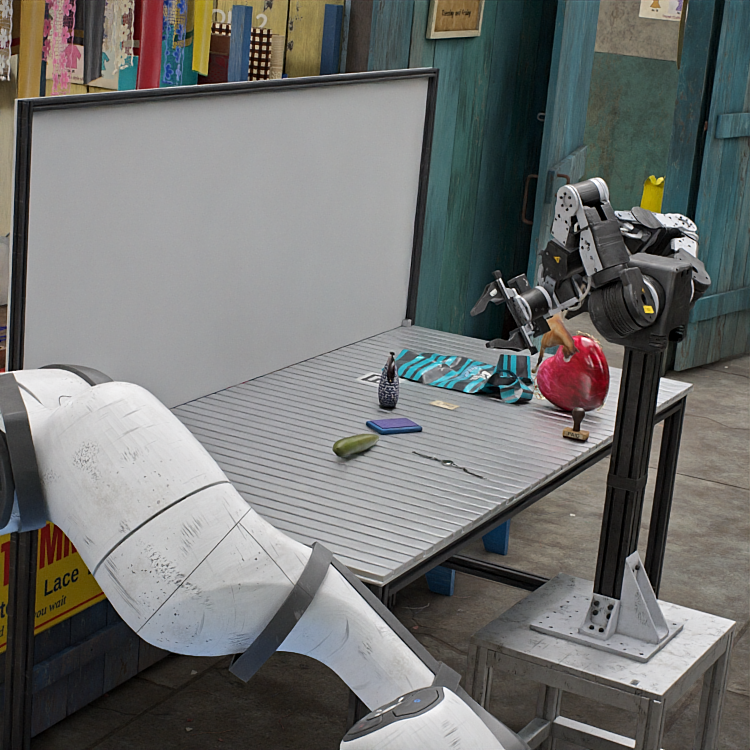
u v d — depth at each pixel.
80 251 3.182
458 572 4.998
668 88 8.630
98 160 3.175
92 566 1.115
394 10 4.433
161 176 3.365
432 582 4.826
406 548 2.897
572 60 5.192
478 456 3.432
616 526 3.399
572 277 3.348
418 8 4.554
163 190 3.381
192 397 3.630
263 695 4.109
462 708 1.020
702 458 6.319
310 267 3.970
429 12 4.607
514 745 1.122
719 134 7.177
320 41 4.440
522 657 3.337
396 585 2.846
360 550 2.873
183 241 3.480
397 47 4.491
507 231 5.463
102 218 3.222
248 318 3.769
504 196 5.380
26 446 1.115
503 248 5.460
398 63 4.515
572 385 3.767
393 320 4.415
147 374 3.461
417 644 1.153
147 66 3.708
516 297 3.263
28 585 3.181
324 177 3.944
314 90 3.824
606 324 3.143
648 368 3.304
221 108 3.506
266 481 3.172
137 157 3.282
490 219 5.307
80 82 4.791
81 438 1.110
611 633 3.418
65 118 3.065
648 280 3.214
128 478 1.097
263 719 3.988
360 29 4.381
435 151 4.833
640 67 8.674
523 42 5.272
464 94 4.940
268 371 3.894
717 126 7.174
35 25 3.336
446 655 4.427
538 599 3.602
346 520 3.012
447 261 5.067
